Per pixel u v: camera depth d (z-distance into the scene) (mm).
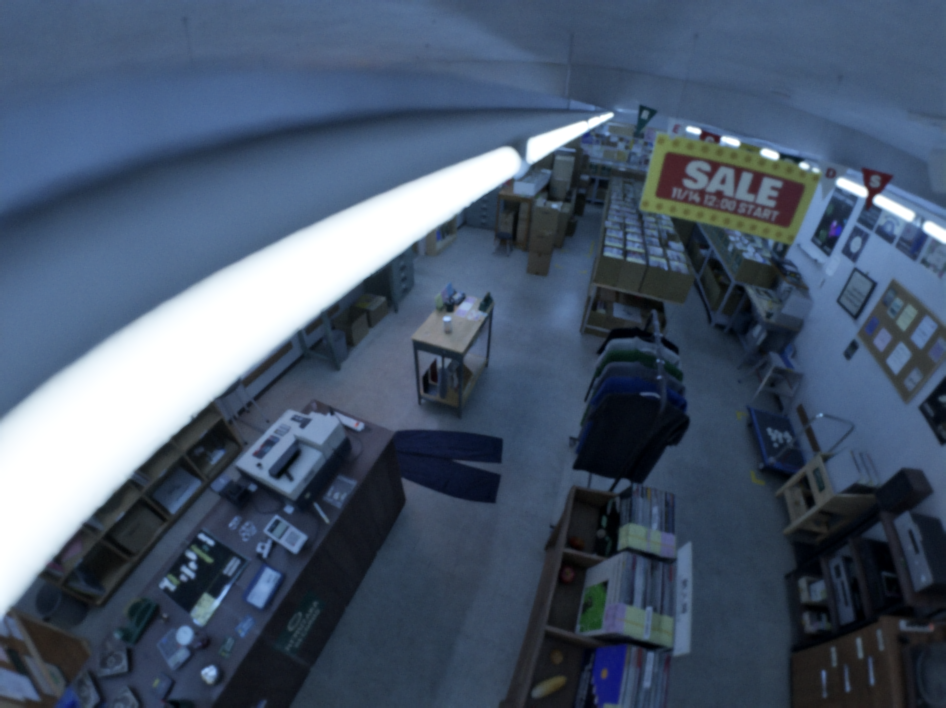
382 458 1802
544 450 2821
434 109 331
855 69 516
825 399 2508
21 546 53
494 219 6721
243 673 986
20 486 55
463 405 3192
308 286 149
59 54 470
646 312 4006
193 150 136
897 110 642
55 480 64
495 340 3991
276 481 1381
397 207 212
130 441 87
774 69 846
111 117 96
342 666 1579
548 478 2614
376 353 3739
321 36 1123
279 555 1289
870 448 1841
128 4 390
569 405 3227
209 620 1040
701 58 1027
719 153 901
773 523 2219
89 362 97
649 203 1078
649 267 3304
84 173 94
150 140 115
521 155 433
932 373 1400
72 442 70
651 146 8107
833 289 2653
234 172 79
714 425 3037
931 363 1420
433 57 1974
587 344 3990
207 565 1196
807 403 2757
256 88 153
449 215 5974
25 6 208
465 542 2210
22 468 57
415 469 2632
